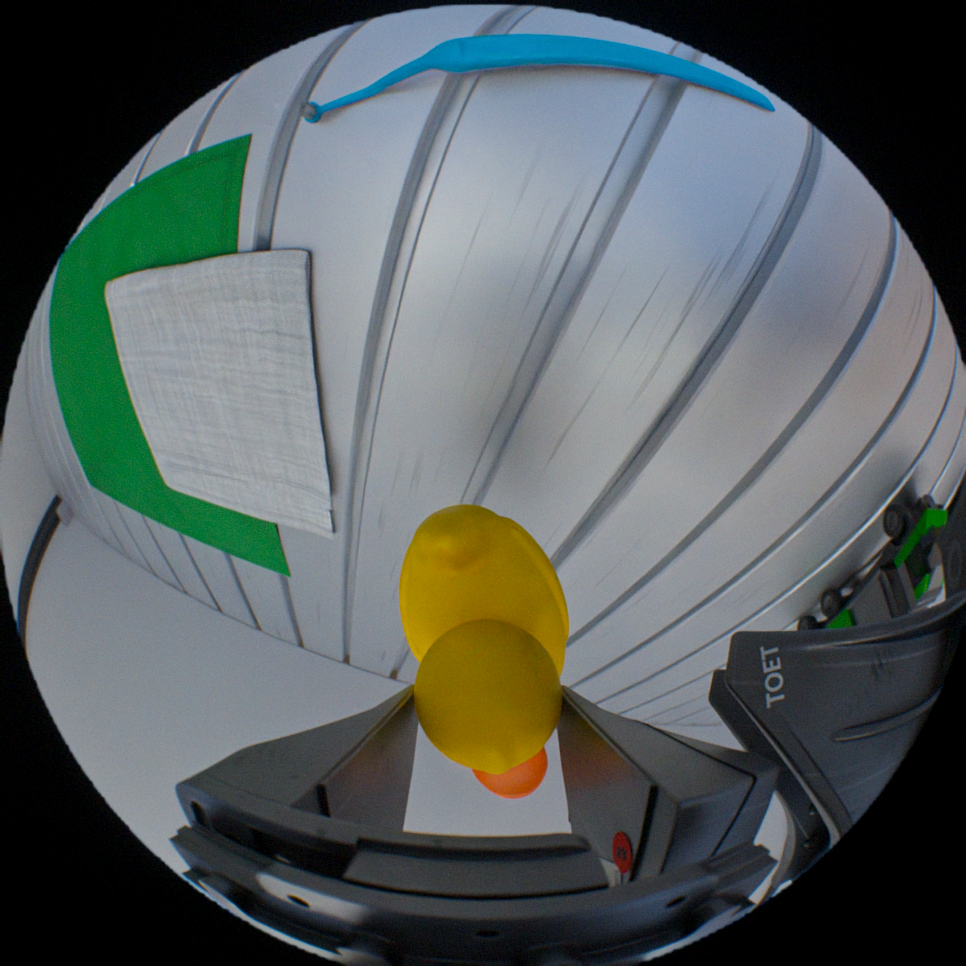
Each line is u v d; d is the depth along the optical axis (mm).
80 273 95
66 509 329
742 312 116
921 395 98
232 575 318
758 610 252
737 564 209
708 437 152
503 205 102
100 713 218
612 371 140
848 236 70
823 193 62
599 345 133
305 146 85
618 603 259
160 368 151
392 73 58
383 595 283
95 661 261
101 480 251
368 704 406
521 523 206
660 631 286
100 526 336
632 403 148
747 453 154
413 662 381
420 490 199
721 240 95
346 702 398
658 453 163
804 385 124
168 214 93
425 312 133
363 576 268
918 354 85
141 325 131
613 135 78
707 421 147
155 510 262
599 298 121
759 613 250
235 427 176
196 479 215
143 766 215
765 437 146
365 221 108
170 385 159
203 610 395
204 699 325
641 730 68
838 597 205
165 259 111
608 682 363
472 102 75
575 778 80
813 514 173
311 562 267
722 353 126
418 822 324
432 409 163
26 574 203
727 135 64
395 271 133
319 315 136
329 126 79
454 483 192
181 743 272
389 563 250
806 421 136
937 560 176
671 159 79
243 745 312
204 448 190
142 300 117
